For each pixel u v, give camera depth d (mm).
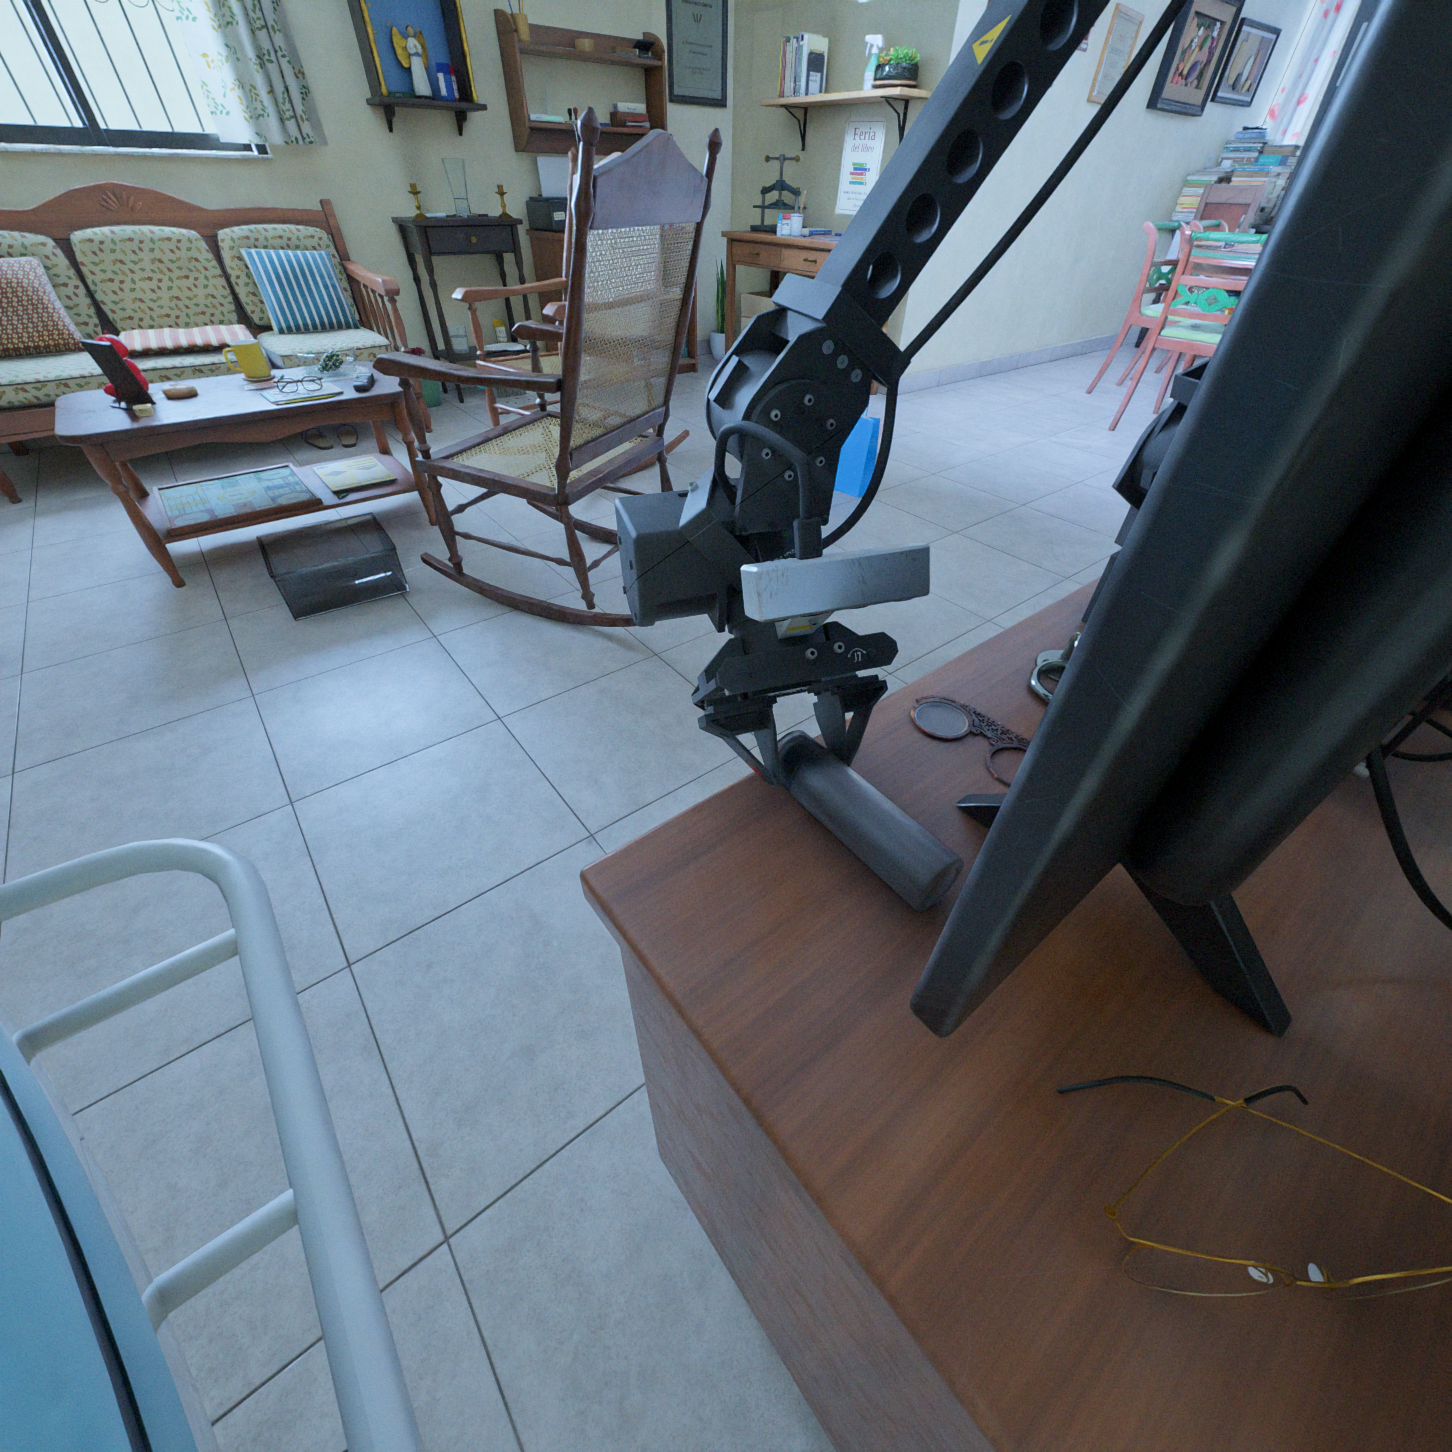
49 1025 120
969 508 2488
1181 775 241
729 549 345
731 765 1370
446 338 3288
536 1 3050
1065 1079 284
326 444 2881
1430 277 89
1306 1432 204
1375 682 180
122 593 1876
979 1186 253
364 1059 903
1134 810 227
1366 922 348
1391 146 79
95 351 1694
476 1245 748
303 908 1086
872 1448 428
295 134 2718
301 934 1049
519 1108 859
